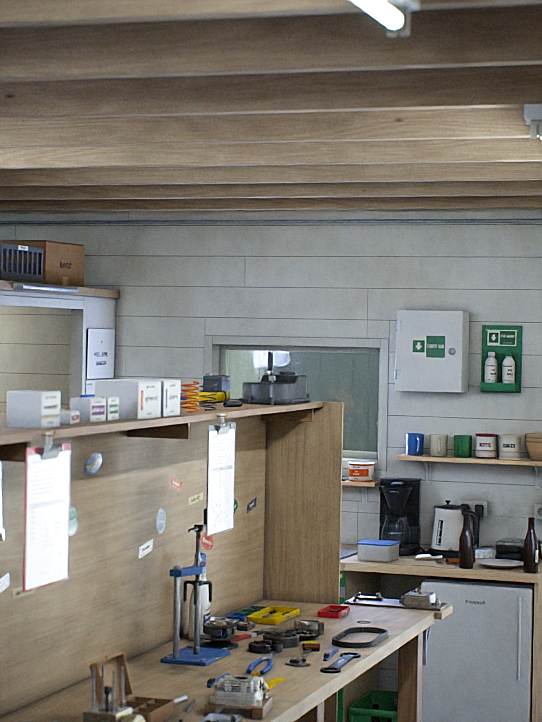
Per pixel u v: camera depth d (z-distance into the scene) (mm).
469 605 6911
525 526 7418
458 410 7510
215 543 5517
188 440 5260
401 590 7598
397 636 5313
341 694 7078
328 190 6725
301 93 4204
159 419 4473
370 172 6039
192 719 4106
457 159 5319
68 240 8111
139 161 5664
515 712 6853
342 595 7073
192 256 7909
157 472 5021
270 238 7786
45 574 3798
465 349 7425
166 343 7954
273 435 5997
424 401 7559
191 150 5604
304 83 4202
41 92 4431
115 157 5692
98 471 4612
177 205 7586
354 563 7044
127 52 3692
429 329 7399
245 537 5803
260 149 5527
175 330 7939
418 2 2719
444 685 6946
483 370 7467
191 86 4297
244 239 7826
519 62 3432
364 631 5372
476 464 7486
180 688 4464
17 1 3100
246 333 7826
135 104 4347
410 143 5367
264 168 6167
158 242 7963
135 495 4865
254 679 4187
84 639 4550
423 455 7474
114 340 7999
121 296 8025
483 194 6526
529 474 7411
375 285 7628
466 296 7496
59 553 3866
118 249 8028
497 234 7450
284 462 5985
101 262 8057
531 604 6833
